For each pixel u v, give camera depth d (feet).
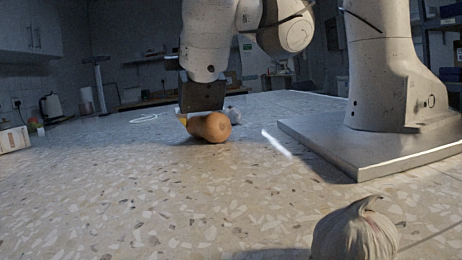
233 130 1.865
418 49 5.694
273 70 28.409
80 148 1.881
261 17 1.108
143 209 0.808
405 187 0.705
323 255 0.400
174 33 10.403
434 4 4.772
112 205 0.849
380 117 1.143
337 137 1.167
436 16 4.235
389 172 0.804
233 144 1.492
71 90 8.095
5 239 0.604
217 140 1.508
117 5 9.826
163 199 0.873
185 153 1.423
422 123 1.083
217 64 1.360
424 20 3.929
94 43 9.998
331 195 0.754
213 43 1.270
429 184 0.685
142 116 3.386
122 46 10.204
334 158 0.954
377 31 1.085
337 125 1.395
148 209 0.806
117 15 9.913
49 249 0.575
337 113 1.733
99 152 1.674
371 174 0.794
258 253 0.542
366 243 0.359
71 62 8.204
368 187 0.758
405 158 0.804
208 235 0.635
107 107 10.595
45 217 0.763
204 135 1.512
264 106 2.920
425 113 1.132
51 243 0.605
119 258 0.552
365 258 0.348
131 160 1.399
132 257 0.556
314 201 0.737
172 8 10.184
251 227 0.651
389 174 0.808
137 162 1.349
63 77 7.578
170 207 0.809
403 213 0.579
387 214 0.593
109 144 1.902
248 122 2.095
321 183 0.848
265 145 1.392
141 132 2.250
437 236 0.456
